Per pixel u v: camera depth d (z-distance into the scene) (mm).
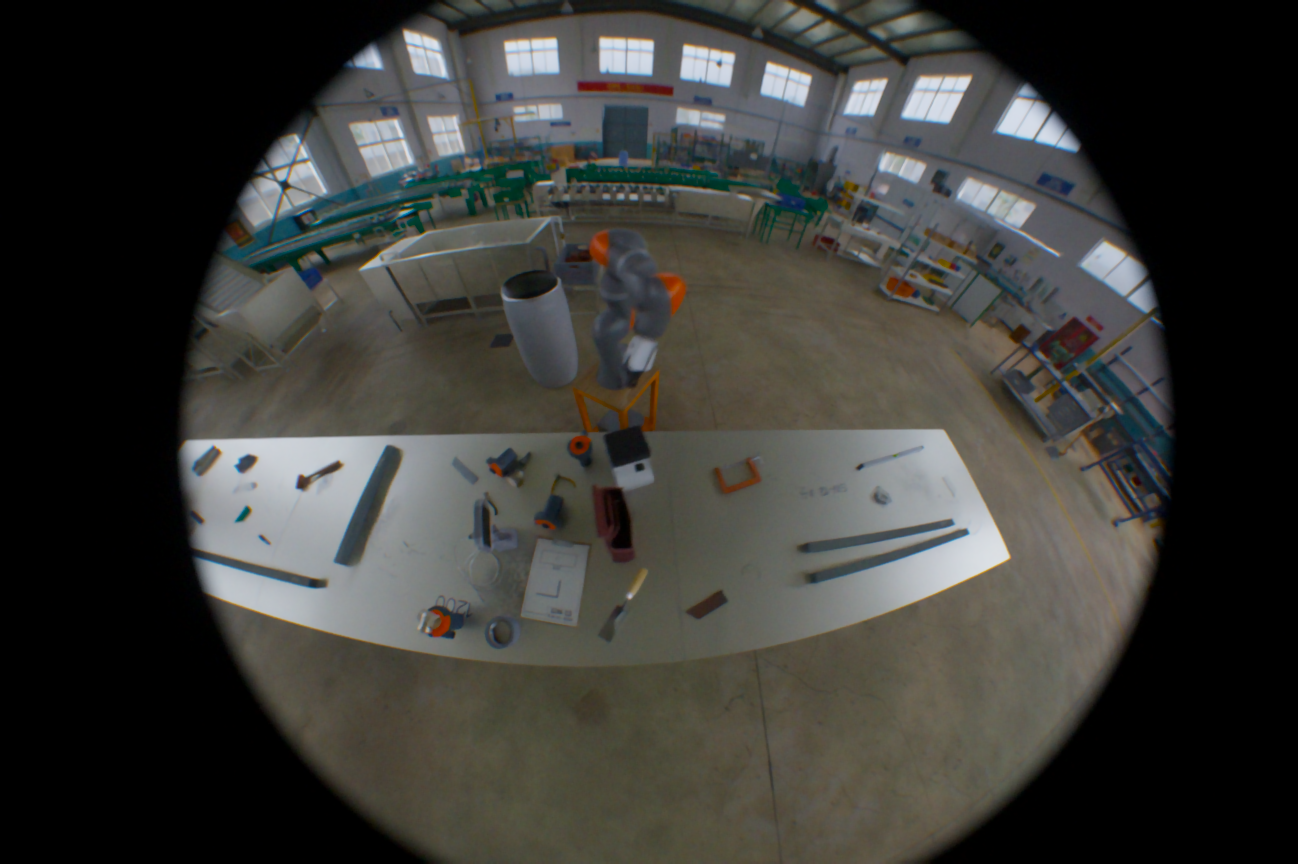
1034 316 5273
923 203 6254
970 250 3625
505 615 792
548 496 1059
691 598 907
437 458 1079
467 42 7632
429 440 1123
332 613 637
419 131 7674
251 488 781
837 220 4914
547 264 2701
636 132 14204
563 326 1965
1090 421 2697
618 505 1071
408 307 2541
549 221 2720
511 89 10470
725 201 4849
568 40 8829
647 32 8973
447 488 1011
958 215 5788
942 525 1102
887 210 7722
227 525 648
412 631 690
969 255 3719
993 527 1157
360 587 720
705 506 1111
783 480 1214
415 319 2714
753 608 901
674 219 5138
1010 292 6100
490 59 8711
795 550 1036
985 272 6596
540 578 879
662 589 915
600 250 855
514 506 1016
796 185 9790
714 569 972
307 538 753
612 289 1051
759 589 941
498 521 973
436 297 2528
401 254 2222
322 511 833
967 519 1176
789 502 1155
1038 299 5146
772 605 910
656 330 796
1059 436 2920
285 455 926
